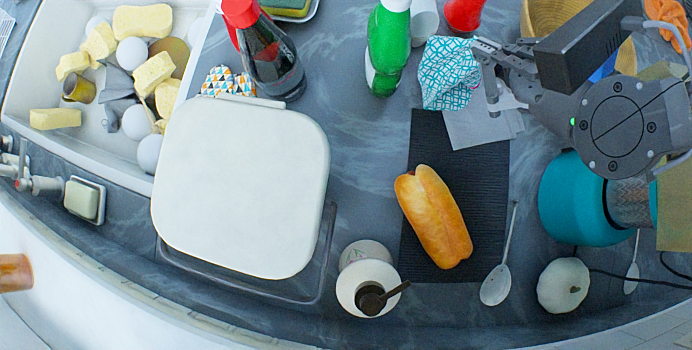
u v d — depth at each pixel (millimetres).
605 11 144
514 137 428
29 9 557
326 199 415
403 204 372
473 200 407
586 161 135
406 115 447
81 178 407
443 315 362
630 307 312
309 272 386
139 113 610
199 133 258
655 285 334
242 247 230
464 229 356
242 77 451
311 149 254
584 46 141
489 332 329
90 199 377
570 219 314
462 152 428
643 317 265
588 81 178
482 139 425
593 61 146
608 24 143
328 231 268
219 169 249
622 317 283
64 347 172
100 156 543
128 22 656
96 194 393
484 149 428
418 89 458
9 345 110
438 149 430
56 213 368
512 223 388
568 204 319
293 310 365
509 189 413
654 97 102
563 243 362
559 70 145
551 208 356
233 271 384
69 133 685
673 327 193
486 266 379
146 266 353
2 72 497
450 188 413
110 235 391
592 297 349
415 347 292
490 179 415
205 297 328
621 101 120
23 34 530
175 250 390
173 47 742
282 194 243
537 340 282
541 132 436
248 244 231
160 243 266
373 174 424
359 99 455
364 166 428
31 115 514
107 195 412
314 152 253
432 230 352
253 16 258
